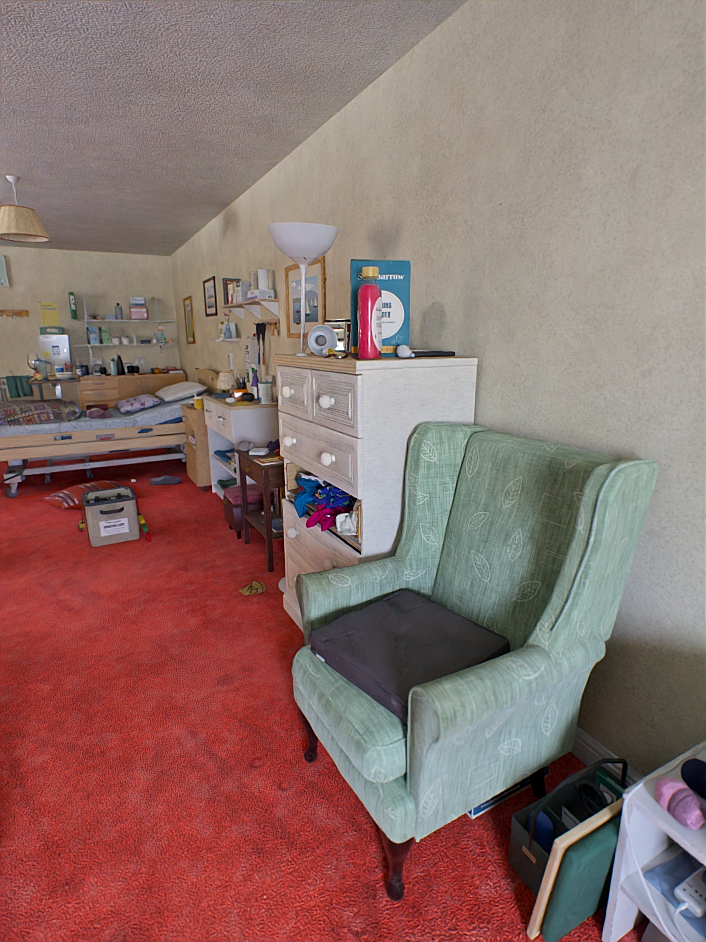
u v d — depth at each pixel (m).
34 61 2.011
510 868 1.301
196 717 1.827
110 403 6.446
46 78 2.143
